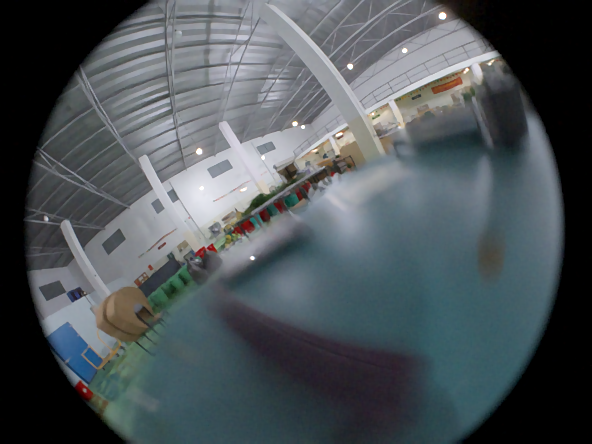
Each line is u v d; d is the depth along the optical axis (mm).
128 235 8092
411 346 54
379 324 78
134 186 7224
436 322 55
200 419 52
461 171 141
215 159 12472
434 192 152
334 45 5711
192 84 4416
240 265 255
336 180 2864
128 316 988
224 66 4446
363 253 149
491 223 64
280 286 181
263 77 6745
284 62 6121
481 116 122
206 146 10338
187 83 4172
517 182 54
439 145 270
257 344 54
